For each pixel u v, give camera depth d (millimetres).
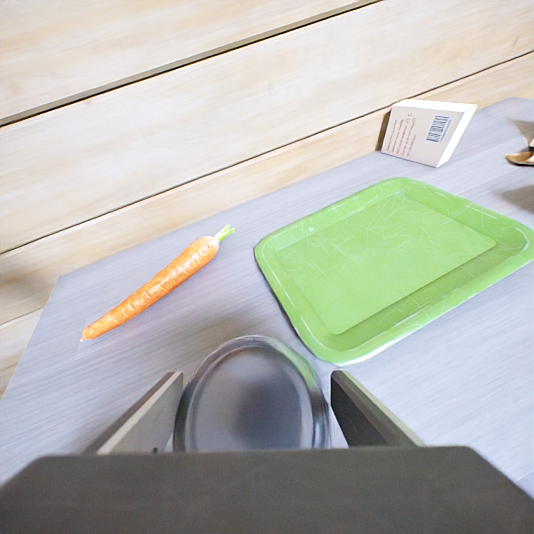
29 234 265
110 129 220
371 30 240
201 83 220
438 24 260
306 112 279
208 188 306
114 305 255
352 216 263
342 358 153
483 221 209
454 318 166
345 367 160
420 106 277
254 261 253
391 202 264
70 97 195
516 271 180
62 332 244
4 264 280
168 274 232
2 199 230
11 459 168
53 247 287
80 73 186
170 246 309
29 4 154
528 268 180
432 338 161
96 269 311
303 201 312
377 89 291
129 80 201
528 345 146
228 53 213
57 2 157
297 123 285
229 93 235
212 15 189
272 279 213
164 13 179
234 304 219
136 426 61
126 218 295
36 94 185
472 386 138
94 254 317
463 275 177
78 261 315
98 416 175
